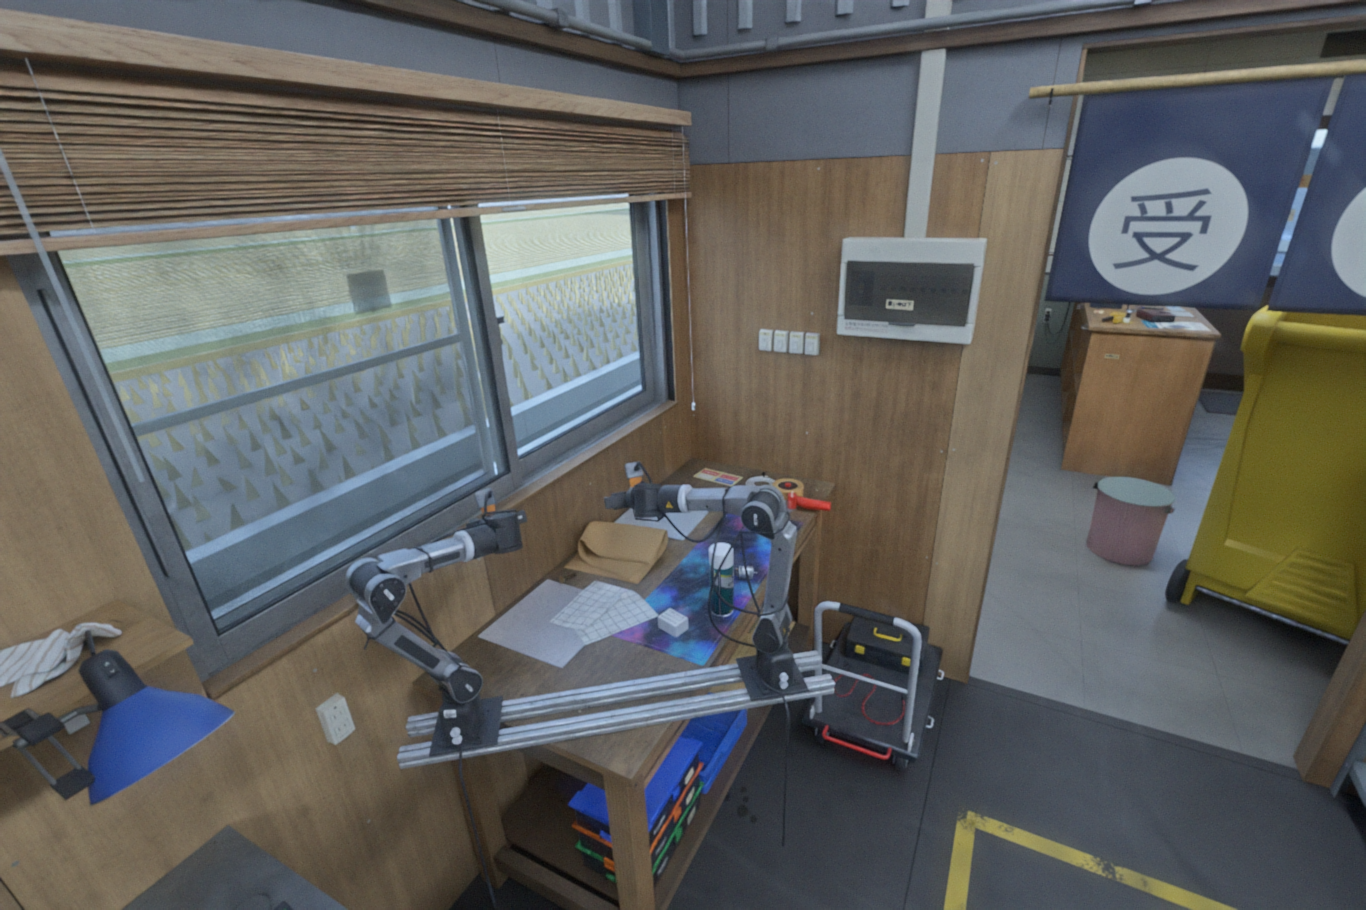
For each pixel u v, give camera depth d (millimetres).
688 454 2561
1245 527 2494
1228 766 2038
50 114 750
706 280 2260
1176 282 1619
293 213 1006
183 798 1062
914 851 1816
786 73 1889
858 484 2291
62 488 860
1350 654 1853
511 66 1430
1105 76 4943
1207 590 2702
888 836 1859
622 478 2140
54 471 849
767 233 2097
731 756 1965
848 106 1847
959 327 1867
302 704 1227
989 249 1822
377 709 1388
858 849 1826
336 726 1275
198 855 1082
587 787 1612
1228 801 1927
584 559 1885
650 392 2370
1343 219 1439
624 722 1302
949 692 2364
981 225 1808
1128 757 2081
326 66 1004
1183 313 3916
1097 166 1604
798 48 1825
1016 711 2272
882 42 1725
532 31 1429
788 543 1218
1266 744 2110
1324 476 2267
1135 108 1529
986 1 1616
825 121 1890
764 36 1878
